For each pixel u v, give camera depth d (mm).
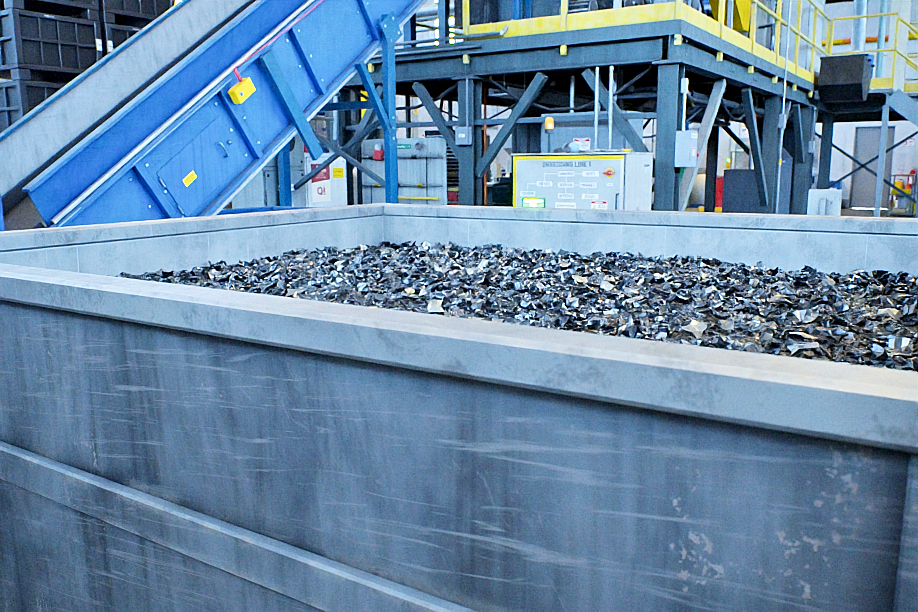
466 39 6959
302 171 7153
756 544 849
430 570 1114
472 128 7071
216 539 1330
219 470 1343
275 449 1256
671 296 2046
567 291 2050
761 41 10862
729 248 3068
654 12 6039
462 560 1080
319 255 3344
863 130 20355
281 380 1223
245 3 6179
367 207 3868
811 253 2905
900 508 764
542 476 988
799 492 815
